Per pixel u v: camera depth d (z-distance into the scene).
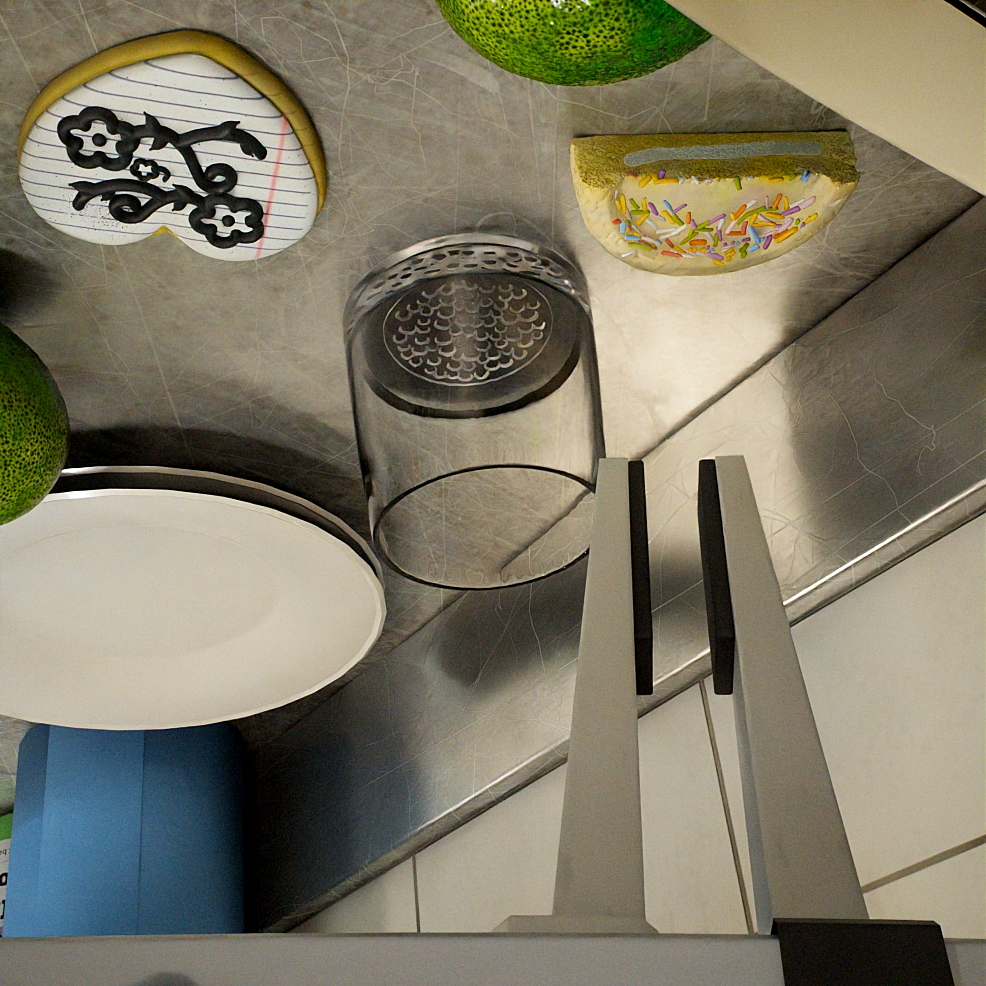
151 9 0.430
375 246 0.518
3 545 0.599
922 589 0.519
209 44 0.435
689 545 0.602
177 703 0.727
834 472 0.549
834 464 0.550
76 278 0.516
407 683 0.742
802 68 0.219
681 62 0.465
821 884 0.133
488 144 0.484
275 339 0.553
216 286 0.526
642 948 0.102
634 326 0.568
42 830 0.753
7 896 0.760
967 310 0.520
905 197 0.526
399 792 0.723
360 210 0.503
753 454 0.585
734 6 0.208
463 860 0.689
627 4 0.348
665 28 0.357
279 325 0.547
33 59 0.440
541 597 0.672
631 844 0.138
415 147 0.482
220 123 0.450
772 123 0.490
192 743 0.783
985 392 0.505
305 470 0.625
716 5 0.208
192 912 0.738
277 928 0.792
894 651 0.522
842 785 0.525
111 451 0.600
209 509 0.589
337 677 0.716
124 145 0.451
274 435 0.602
